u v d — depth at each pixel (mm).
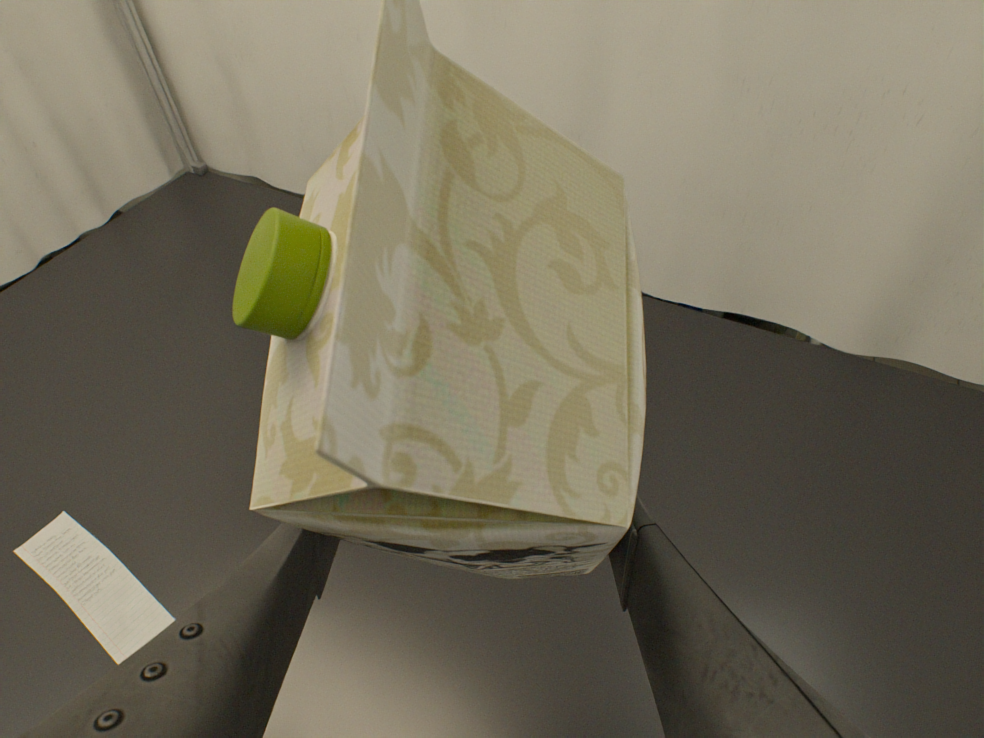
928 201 655
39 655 597
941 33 568
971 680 553
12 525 691
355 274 67
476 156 100
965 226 664
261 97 1002
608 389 108
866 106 635
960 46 565
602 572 629
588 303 110
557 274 106
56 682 580
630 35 689
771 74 649
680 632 118
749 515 665
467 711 550
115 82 1019
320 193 119
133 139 1077
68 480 727
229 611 113
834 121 658
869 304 758
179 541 670
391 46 78
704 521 663
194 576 643
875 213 693
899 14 575
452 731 540
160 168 1137
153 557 659
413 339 84
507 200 102
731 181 741
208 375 829
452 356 88
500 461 89
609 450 105
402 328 83
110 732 90
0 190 934
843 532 649
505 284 98
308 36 890
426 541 115
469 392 89
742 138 703
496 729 540
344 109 940
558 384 101
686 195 774
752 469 703
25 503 709
